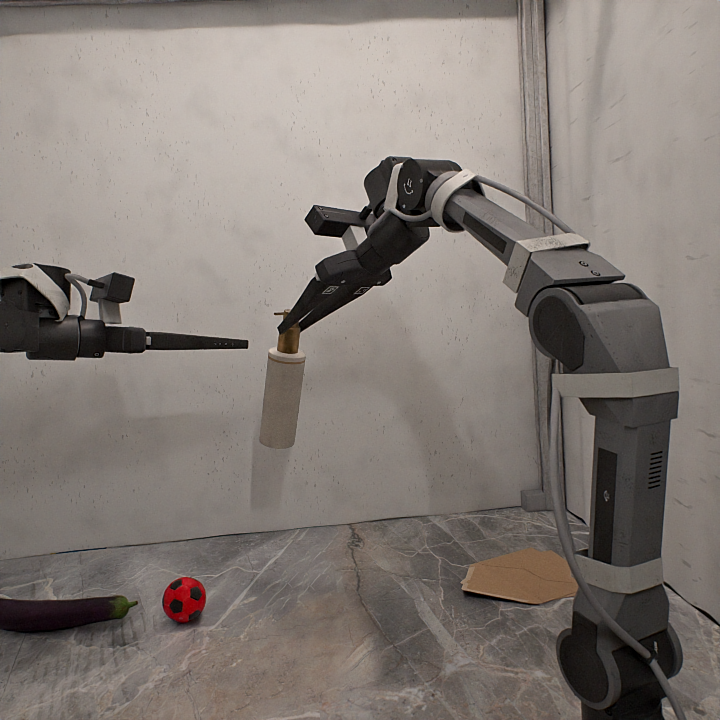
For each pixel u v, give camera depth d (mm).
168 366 1257
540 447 1315
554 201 1251
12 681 822
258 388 1274
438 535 1209
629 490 492
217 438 1280
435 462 1316
